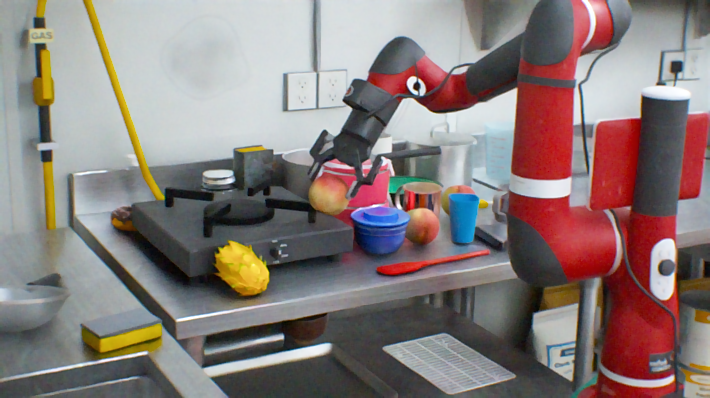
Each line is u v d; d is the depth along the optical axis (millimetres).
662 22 3218
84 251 2172
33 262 2098
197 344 1887
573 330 2898
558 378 2518
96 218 2399
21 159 2358
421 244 2255
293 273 2075
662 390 1879
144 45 2433
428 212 2241
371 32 2722
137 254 2162
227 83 2559
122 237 2268
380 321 2835
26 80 2321
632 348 1865
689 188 1902
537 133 1761
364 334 2747
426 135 2703
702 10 3273
